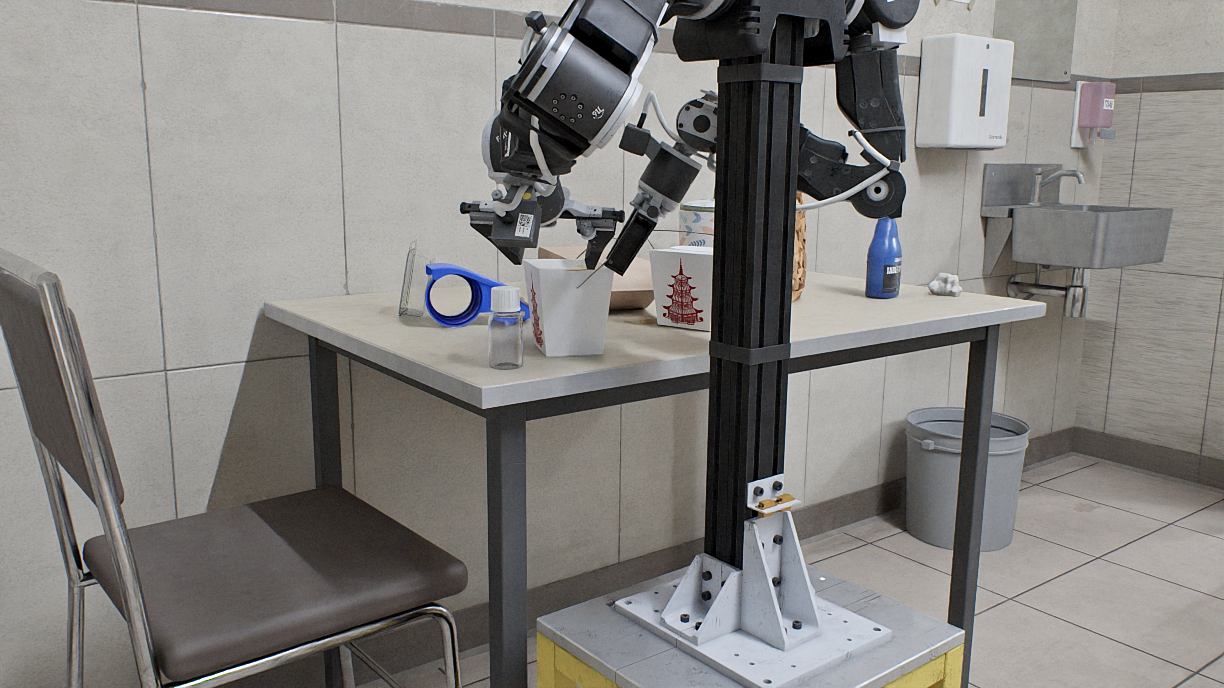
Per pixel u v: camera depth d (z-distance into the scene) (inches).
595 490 82.14
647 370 45.34
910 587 89.92
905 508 109.52
